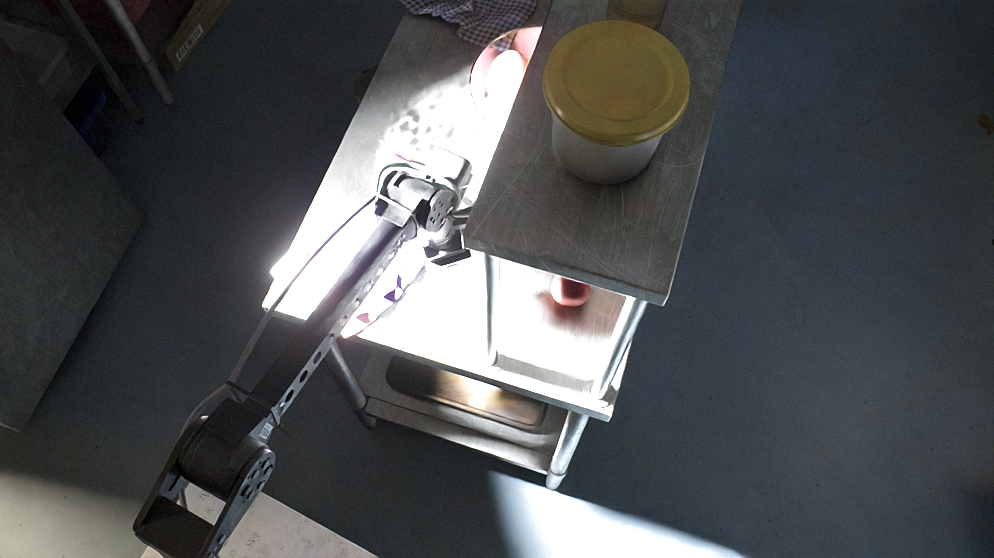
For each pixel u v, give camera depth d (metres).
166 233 2.394
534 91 0.945
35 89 1.723
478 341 1.300
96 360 2.224
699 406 2.178
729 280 2.339
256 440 0.823
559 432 1.924
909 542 2.030
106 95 2.609
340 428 2.147
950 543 2.029
